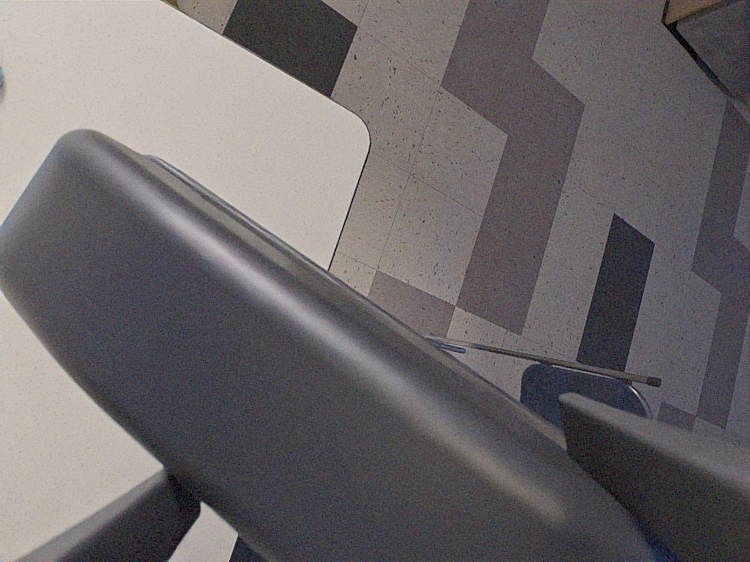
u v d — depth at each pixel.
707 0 1.892
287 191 0.463
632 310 1.941
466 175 1.516
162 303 0.088
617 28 1.882
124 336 0.089
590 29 1.802
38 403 0.367
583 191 1.787
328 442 0.079
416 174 1.424
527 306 1.651
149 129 0.404
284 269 0.091
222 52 0.432
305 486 0.078
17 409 0.361
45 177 0.108
